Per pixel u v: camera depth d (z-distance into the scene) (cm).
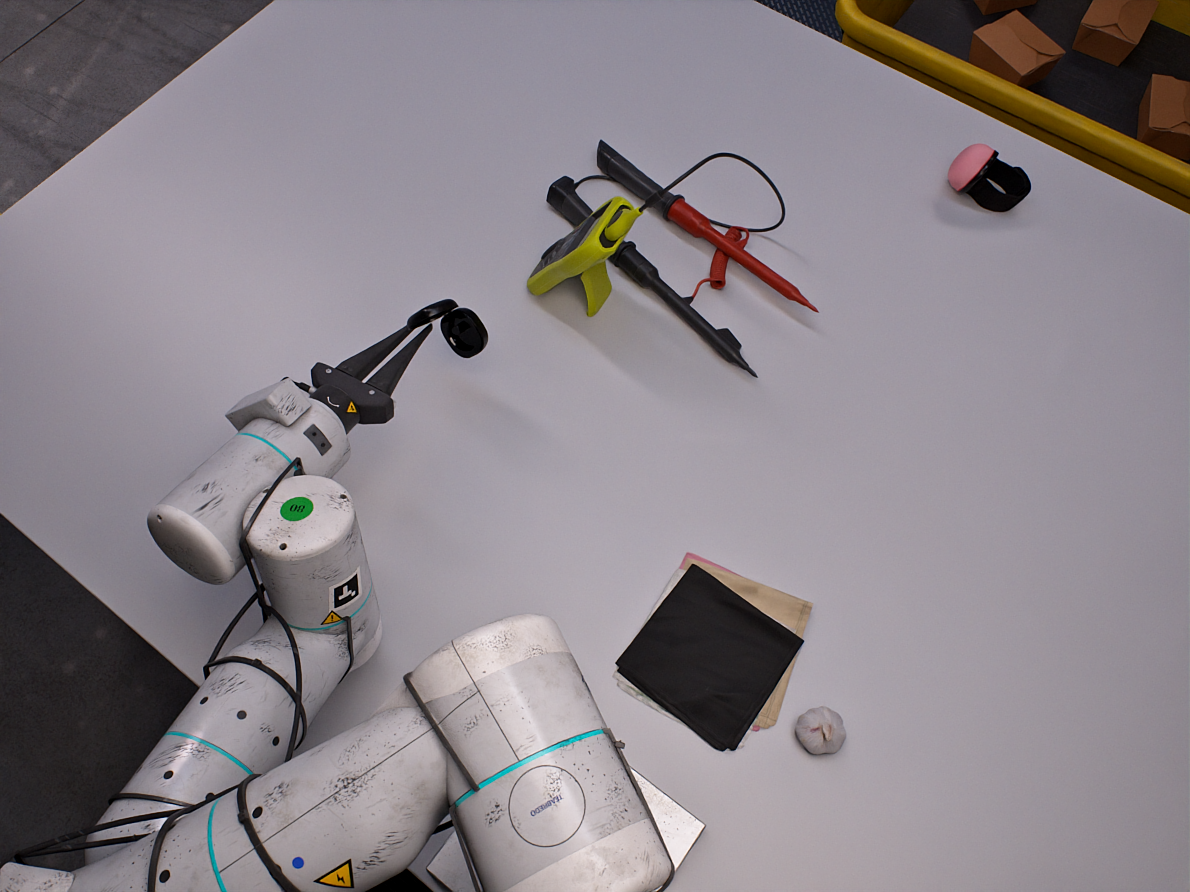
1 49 271.1
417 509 116.1
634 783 64.3
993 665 107.5
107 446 120.0
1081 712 105.2
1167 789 101.7
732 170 138.8
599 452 119.3
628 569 112.6
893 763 103.0
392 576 112.4
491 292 129.8
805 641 108.8
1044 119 156.5
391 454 119.3
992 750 103.5
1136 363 124.4
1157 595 110.9
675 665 106.0
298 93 145.8
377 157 140.3
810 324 127.3
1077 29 185.3
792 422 121.0
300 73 147.7
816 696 106.1
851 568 112.6
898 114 143.4
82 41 272.3
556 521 115.3
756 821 100.5
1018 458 118.6
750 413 121.6
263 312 128.6
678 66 147.9
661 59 148.6
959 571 112.3
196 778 79.7
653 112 143.8
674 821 99.1
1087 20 177.2
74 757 187.1
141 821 70.5
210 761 80.9
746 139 141.4
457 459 119.0
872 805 101.2
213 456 92.8
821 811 100.9
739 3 153.9
